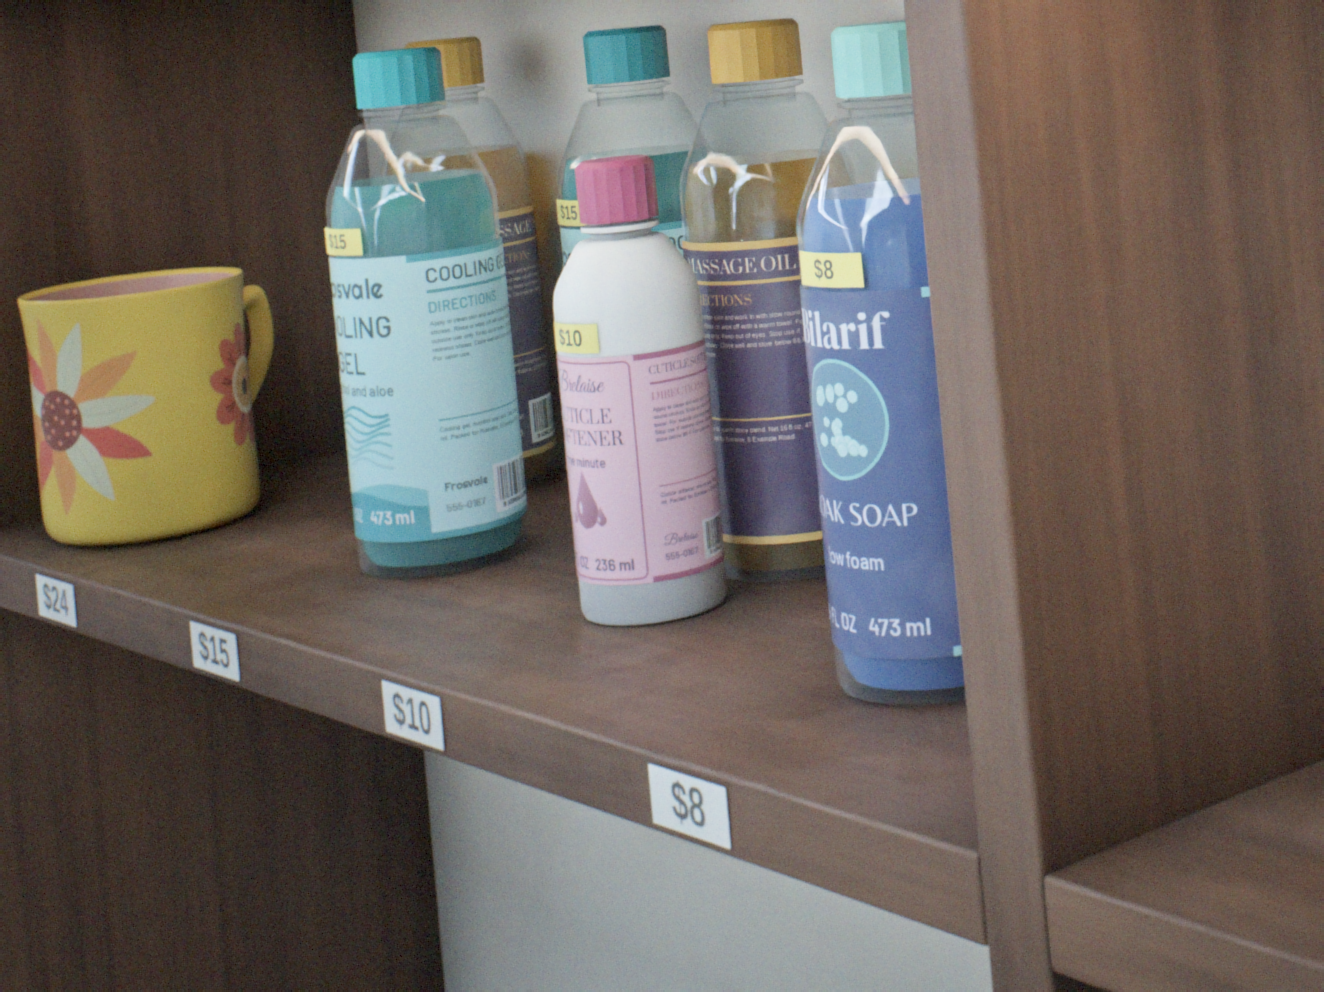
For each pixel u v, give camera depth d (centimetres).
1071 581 59.9
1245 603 63.7
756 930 105.1
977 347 58.9
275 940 119.6
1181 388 62.5
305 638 87.0
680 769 69.8
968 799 64.6
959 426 59.7
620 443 84.0
